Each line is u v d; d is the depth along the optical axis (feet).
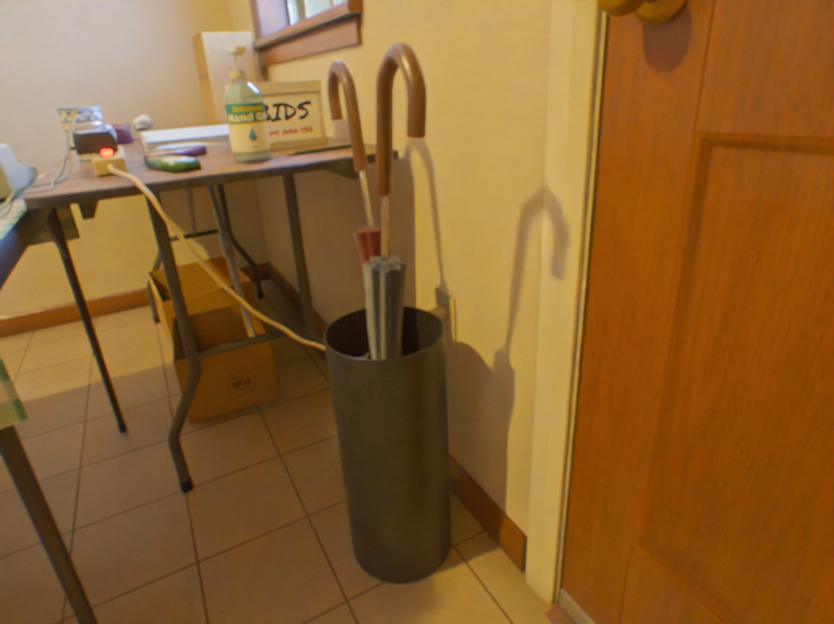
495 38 2.278
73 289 4.095
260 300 7.403
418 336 3.089
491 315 2.828
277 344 6.096
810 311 1.417
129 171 2.965
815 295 1.397
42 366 5.905
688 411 1.861
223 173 2.694
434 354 2.612
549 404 2.453
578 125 1.922
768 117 1.390
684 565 2.055
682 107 1.596
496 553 3.246
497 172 2.490
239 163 2.993
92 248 6.906
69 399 5.212
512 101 2.276
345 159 2.982
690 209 1.662
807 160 1.363
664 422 1.979
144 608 3.027
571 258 2.122
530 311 2.512
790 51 1.312
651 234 1.804
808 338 1.438
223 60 5.313
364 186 2.783
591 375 2.240
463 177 2.760
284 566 3.242
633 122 1.764
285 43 4.836
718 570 1.890
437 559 3.121
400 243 3.659
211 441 4.457
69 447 4.484
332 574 3.170
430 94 2.859
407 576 3.053
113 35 6.286
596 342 2.168
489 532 3.368
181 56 6.695
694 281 1.736
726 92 1.471
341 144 3.626
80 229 6.769
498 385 2.929
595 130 1.908
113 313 7.253
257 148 2.952
